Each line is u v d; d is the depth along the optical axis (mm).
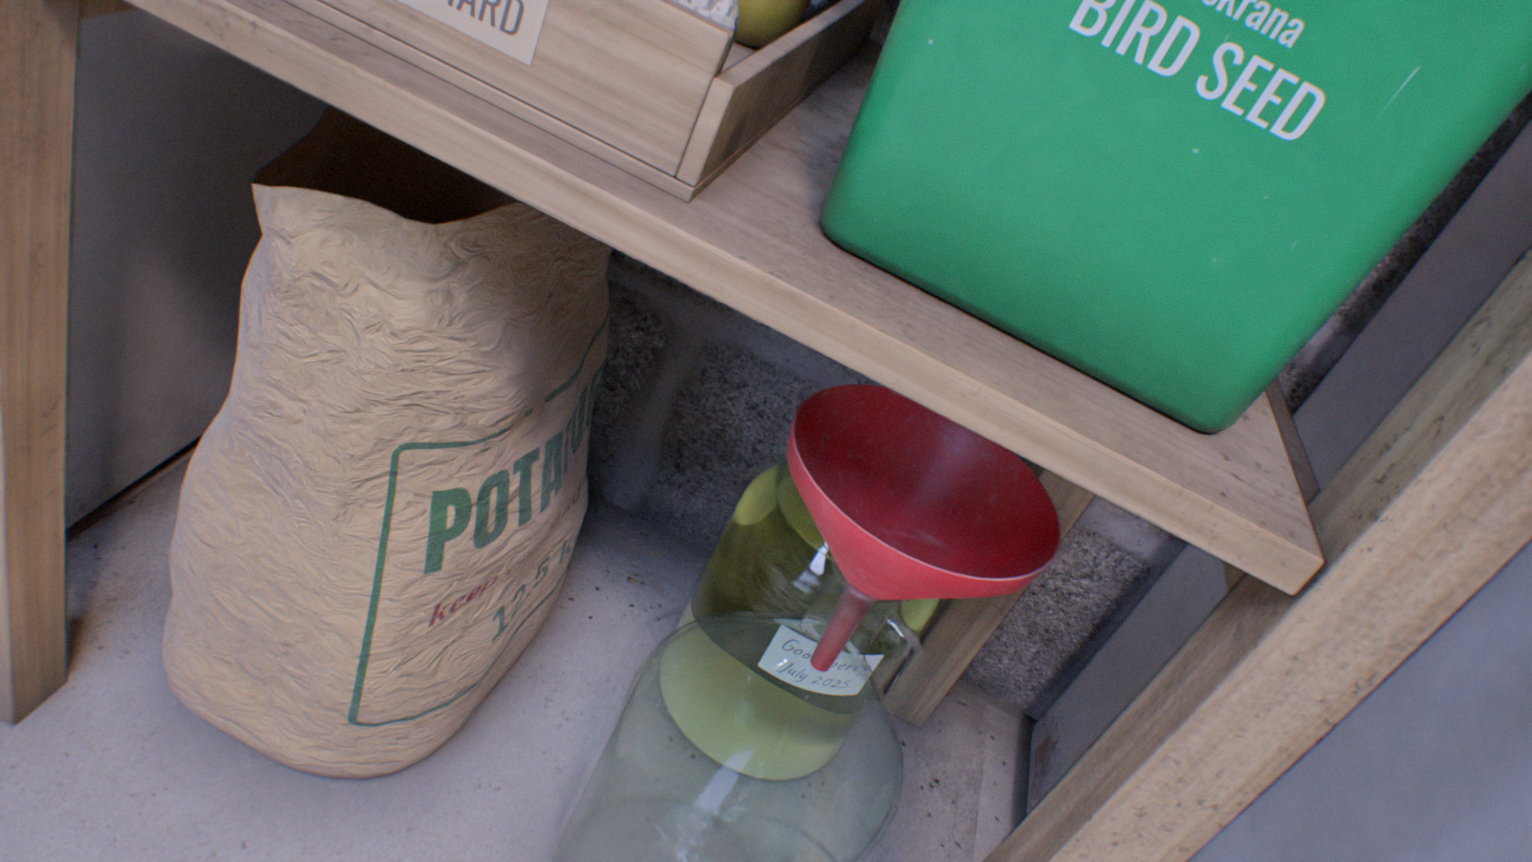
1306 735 378
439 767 714
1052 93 336
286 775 666
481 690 698
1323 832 491
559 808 726
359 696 602
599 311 703
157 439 774
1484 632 452
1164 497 350
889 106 356
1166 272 356
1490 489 318
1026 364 376
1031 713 995
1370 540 336
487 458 586
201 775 643
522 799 720
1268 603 374
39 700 631
